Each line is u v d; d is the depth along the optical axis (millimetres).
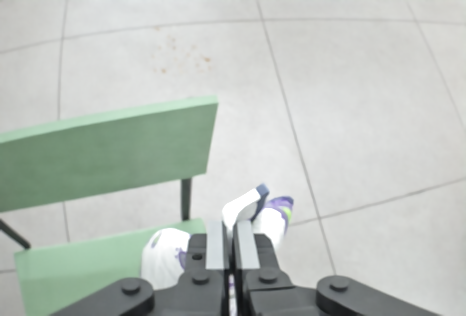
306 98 1411
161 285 231
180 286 90
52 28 1168
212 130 424
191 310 81
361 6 1717
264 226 190
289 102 1380
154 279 248
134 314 78
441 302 1264
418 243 1329
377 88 1546
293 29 1523
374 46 1637
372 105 1502
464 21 1974
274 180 1245
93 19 1243
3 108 995
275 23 1505
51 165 356
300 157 1309
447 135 1579
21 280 505
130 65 1228
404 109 1551
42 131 303
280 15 1531
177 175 497
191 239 126
